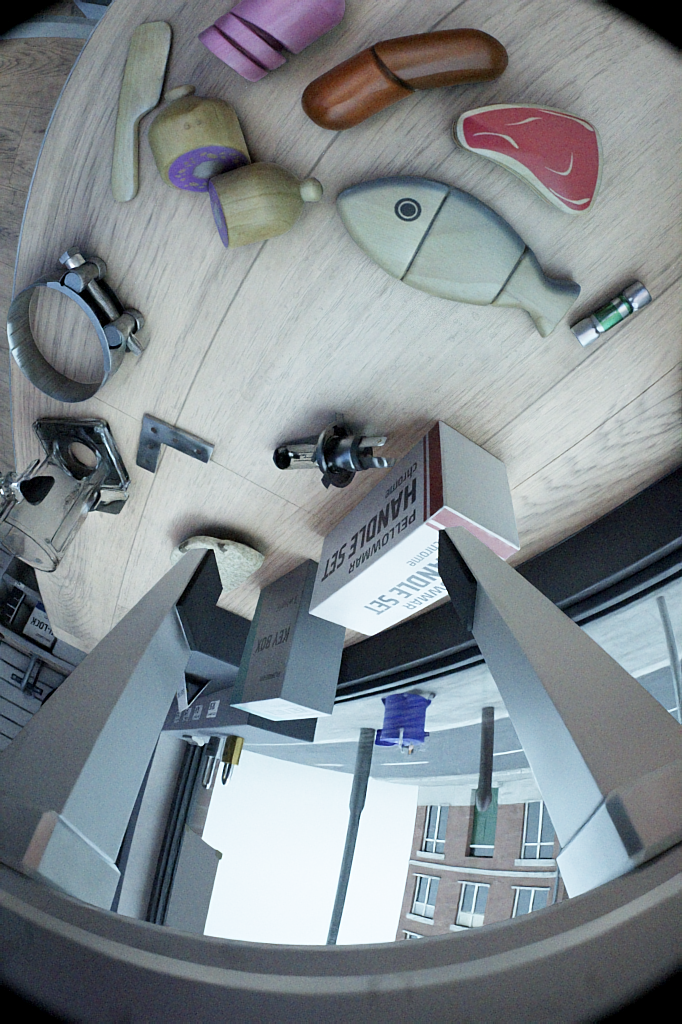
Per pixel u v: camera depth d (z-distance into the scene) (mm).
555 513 292
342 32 83
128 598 566
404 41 73
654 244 129
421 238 155
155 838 798
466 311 192
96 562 494
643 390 196
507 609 77
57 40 232
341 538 321
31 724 51
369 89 94
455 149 126
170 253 186
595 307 169
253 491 330
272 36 72
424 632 425
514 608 77
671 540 216
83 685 63
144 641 77
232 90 111
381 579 261
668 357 174
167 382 258
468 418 244
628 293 149
